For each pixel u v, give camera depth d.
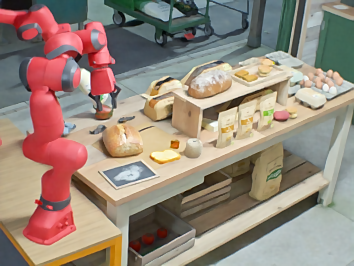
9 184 2.756
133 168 2.806
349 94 3.673
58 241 2.454
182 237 3.223
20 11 2.865
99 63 2.612
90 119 3.169
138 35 6.466
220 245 3.673
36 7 2.774
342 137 3.838
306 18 4.853
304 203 4.103
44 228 2.423
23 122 4.734
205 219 3.558
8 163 2.899
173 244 3.191
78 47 2.301
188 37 6.221
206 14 6.324
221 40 6.525
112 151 2.847
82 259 3.182
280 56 4.012
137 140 2.880
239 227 3.517
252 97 3.310
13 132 3.145
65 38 2.238
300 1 4.826
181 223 3.332
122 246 2.816
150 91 3.411
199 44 6.379
